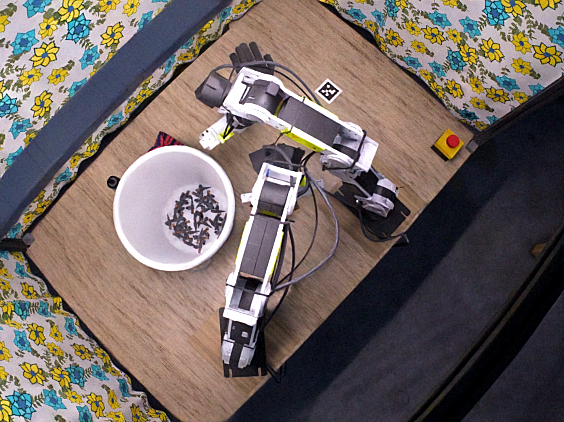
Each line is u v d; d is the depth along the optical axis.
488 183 1.963
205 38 1.217
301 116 0.711
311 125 0.719
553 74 0.785
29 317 0.945
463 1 0.831
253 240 0.732
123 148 1.198
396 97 1.226
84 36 0.801
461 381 0.303
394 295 1.889
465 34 0.918
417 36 1.057
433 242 1.923
